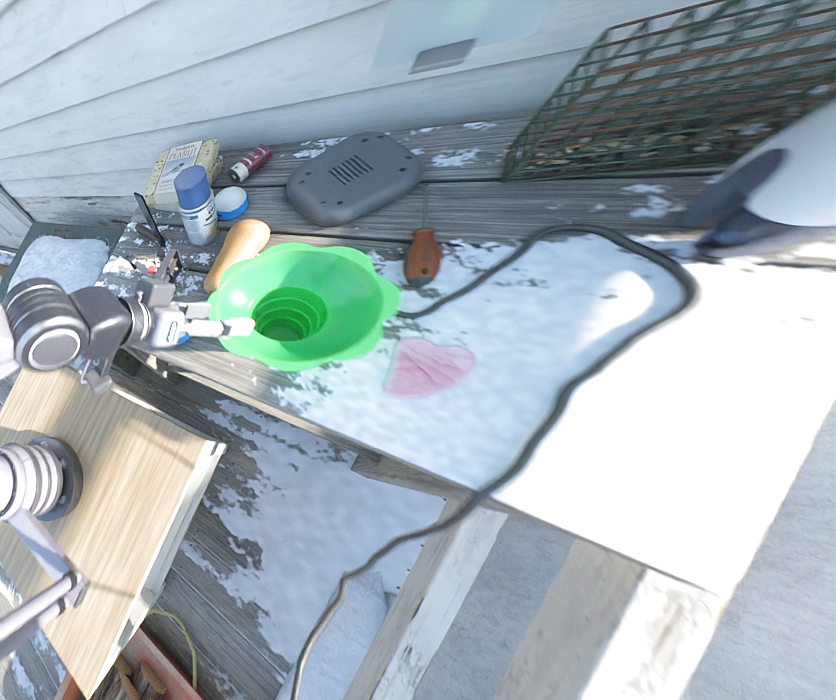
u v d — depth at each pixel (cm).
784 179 18.9
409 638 50.5
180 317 22.9
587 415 24.5
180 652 89.4
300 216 43.2
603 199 27.6
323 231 40.8
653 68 27.2
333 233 40.0
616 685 26.7
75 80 59.1
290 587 80.1
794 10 18.7
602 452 23.6
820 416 25.4
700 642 25.3
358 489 78.5
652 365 23.5
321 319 31.4
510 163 32.1
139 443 64.4
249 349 31.3
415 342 31.5
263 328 39.6
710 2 20.7
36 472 59.2
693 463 21.4
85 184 93.2
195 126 56.1
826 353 20.0
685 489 21.3
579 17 26.6
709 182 24.7
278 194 46.3
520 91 32.3
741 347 21.7
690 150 25.5
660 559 21.0
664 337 23.6
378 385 32.5
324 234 40.8
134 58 49.4
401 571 70.1
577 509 23.4
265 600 82.1
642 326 24.3
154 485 59.7
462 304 30.7
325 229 40.7
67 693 96.1
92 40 50.7
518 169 31.6
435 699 54.5
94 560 61.9
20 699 113.1
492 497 25.9
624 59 27.6
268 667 77.7
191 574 94.1
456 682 53.1
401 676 49.8
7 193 131.3
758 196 19.9
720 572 19.7
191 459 57.2
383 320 25.2
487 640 52.2
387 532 73.2
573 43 27.8
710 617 25.4
